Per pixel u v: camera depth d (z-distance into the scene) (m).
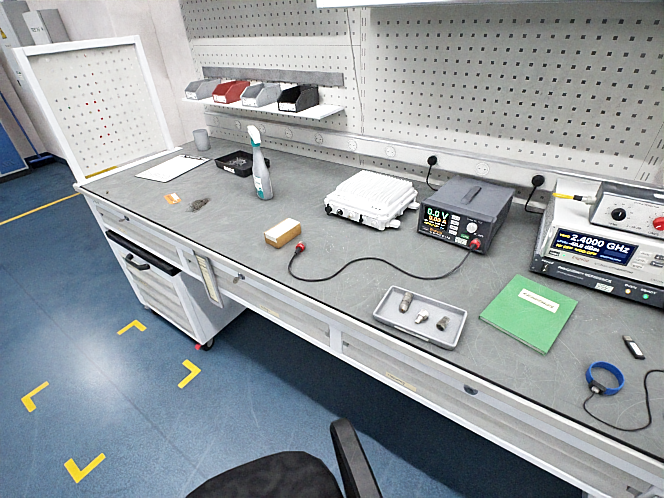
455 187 1.084
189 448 1.348
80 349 1.784
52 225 2.933
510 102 1.063
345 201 1.129
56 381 1.623
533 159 1.109
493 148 1.165
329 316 0.835
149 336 1.844
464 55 1.069
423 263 0.943
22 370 1.681
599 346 0.689
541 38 0.935
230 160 1.666
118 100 1.570
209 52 1.704
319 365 1.652
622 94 0.895
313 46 1.357
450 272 0.889
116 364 1.697
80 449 1.353
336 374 1.607
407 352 0.729
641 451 0.522
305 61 1.414
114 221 1.520
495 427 0.716
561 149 1.047
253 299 1.077
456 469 1.246
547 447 0.666
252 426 1.415
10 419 1.464
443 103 1.183
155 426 1.427
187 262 1.245
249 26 1.483
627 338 0.694
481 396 0.688
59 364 1.707
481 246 0.951
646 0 0.778
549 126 1.034
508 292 0.817
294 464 0.899
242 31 1.518
